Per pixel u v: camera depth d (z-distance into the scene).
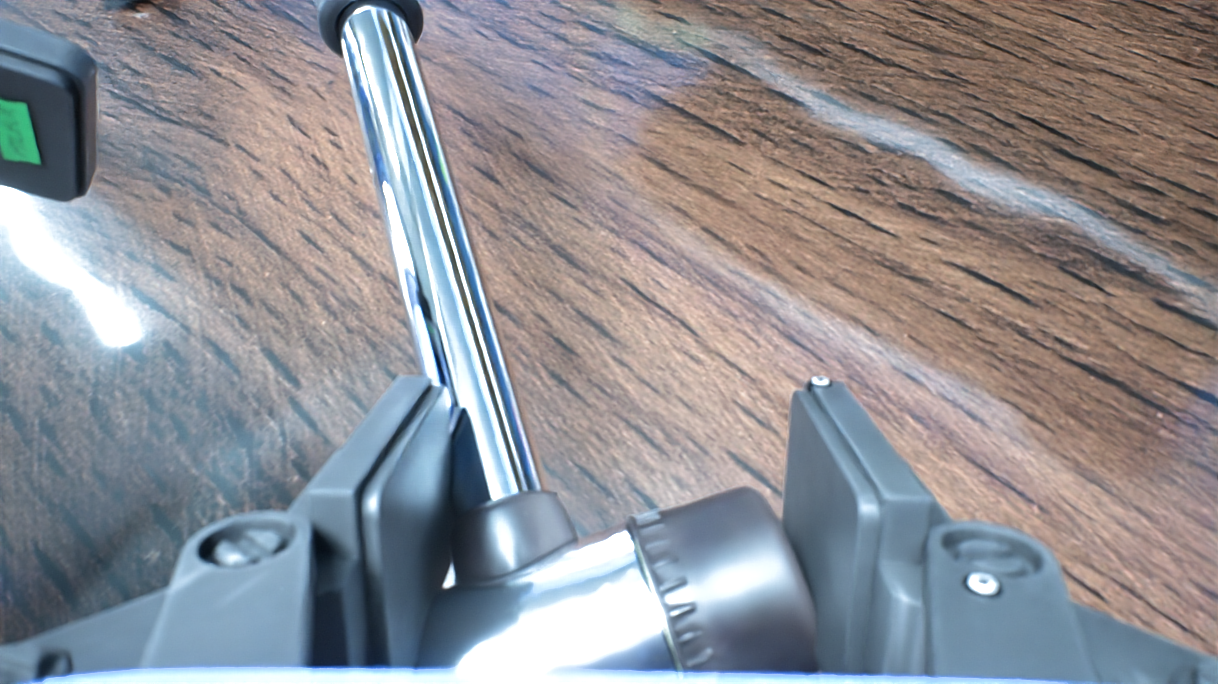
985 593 0.072
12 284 0.282
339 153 0.310
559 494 0.232
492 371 0.132
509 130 0.312
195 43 0.350
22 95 0.112
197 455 0.243
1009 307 0.259
